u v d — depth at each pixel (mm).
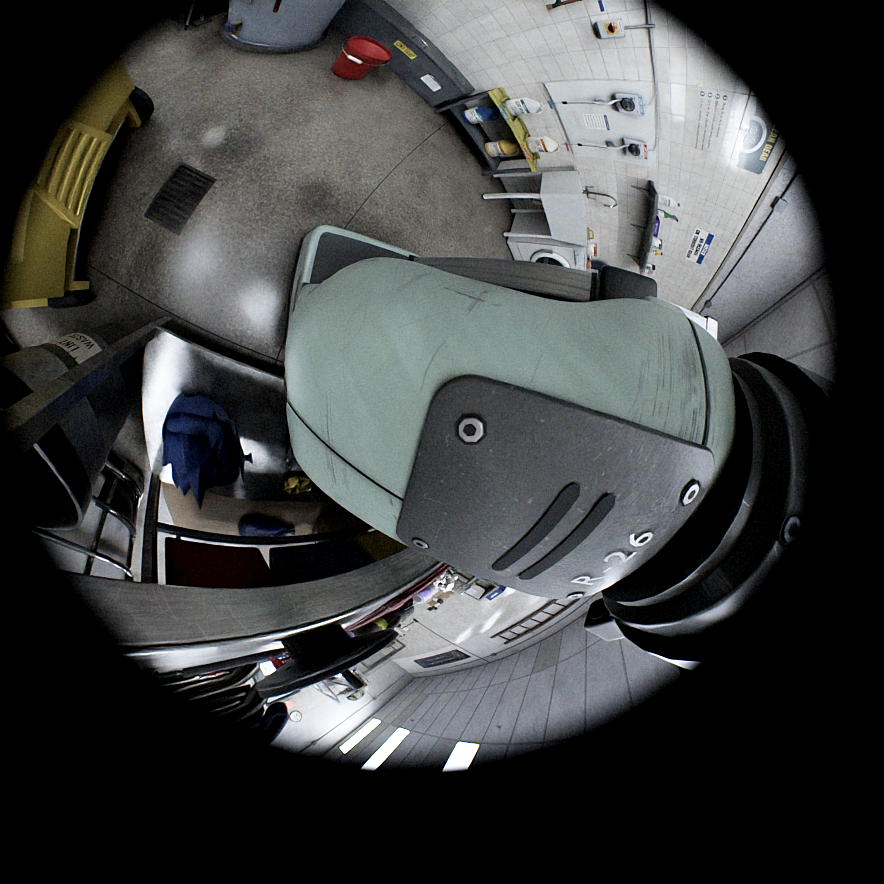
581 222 1053
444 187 1139
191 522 300
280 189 550
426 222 1136
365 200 840
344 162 676
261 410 594
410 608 256
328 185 685
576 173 882
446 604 1760
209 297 498
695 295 691
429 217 1139
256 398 575
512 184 1572
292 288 661
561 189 963
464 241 1425
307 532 915
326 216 745
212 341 546
